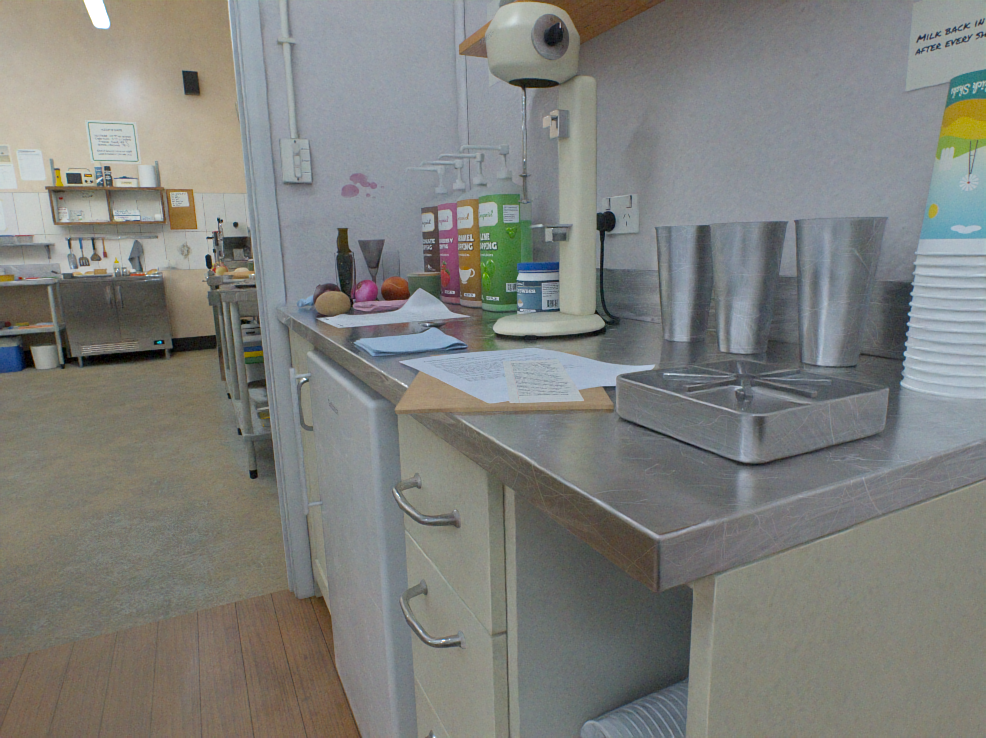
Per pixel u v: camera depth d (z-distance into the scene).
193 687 1.539
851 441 0.470
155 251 6.616
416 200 1.880
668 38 1.094
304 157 1.693
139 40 6.222
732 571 0.359
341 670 1.456
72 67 6.017
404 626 0.984
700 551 0.343
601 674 0.677
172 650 1.686
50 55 5.923
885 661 0.457
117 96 6.225
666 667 0.723
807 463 0.427
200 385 5.090
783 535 0.374
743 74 0.960
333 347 1.057
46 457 3.350
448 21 1.826
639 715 0.634
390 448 0.920
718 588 0.356
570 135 1.032
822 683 0.423
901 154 0.762
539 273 1.278
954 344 0.582
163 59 6.344
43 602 1.933
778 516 0.369
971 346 0.575
